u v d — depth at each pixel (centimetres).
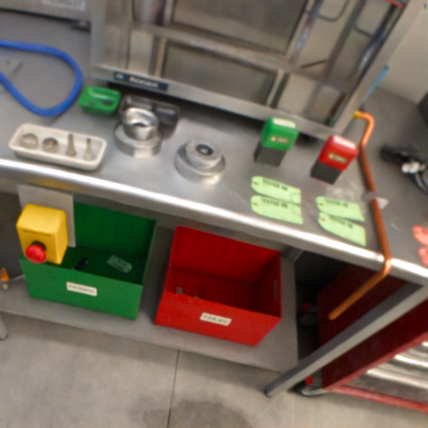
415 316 90.7
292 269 147.9
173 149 60.0
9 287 123.1
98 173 54.6
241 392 142.8
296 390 147.2
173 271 135.9
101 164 55.6
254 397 142.8
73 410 129.3
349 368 116.2
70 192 57.1
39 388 130.6
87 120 60.0
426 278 59.1
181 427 133.1
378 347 103.6
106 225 122.9
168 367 142.3
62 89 63.1
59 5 72.1
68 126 58.5
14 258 128.4
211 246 123.9
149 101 62.8
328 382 127.1
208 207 55.4
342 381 120.5
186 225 150.7
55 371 134.2
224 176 58.9
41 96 61.3
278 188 60.1
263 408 141.5
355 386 128.6
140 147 55.6
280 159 61.1
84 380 134.6
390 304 79.6
